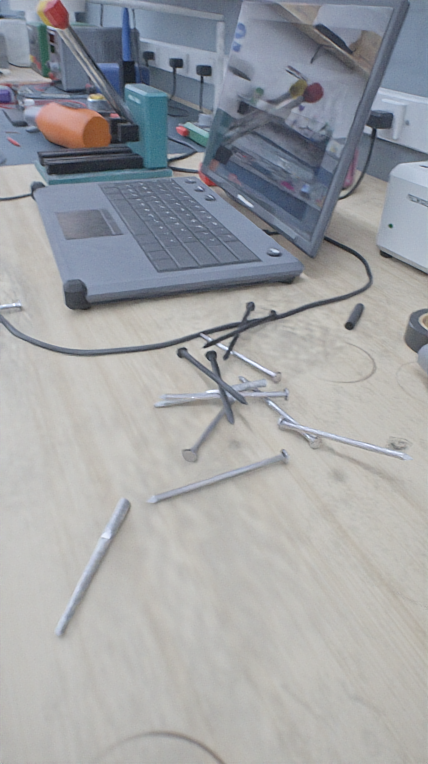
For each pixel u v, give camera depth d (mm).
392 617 252
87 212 629
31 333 449
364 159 926
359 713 216
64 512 296
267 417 370
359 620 250
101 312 483
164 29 1570
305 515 301
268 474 326
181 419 365
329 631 245
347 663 233
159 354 430
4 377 397
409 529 295
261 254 544
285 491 315
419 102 751
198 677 226
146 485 315
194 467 328
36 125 1029
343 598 259
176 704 217
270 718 214
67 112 935
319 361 431
